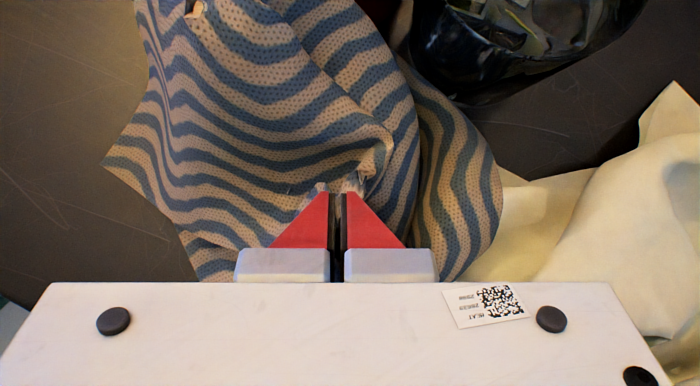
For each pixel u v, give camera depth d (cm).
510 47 17.2
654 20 25.3
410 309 9.6
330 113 16.0
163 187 22.6
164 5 17.3
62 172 23.6
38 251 23.3
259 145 17.2
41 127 23.8
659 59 25.1
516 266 21.8
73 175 23.6
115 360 8.4
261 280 11.0
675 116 24.6
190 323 9.2
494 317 9.5
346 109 16.3
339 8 16.2
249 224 20.5
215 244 23.5
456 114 21.5
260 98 15.1
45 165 23.6
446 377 8.4
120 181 23.7
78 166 23.7
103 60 24.1
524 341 9.0
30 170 23.6
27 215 23.4
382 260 11.5
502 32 17.5
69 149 23.7
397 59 23.2
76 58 24.1
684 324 19.5
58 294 9.6
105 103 24.0
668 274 18.5
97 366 8.3
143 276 23.3
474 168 20.1
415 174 20.6
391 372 8.4
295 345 8.8
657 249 18.4
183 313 9.3
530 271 21.2
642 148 19.9
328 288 10.0
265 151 17.6
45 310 9.3
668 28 25.3
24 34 24.1
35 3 24.3
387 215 20.4
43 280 23.2
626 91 24.9
